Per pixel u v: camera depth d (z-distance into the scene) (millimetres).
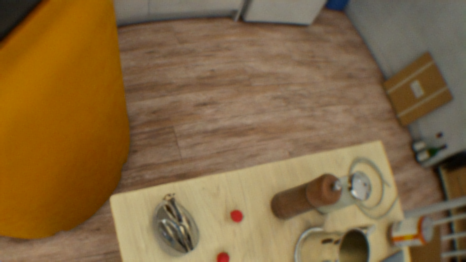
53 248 1178
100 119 676
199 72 1400
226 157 1292
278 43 1483
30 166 510
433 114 1134
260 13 1391
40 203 694
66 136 551
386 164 520
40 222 845
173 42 1446
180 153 1291
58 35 359
